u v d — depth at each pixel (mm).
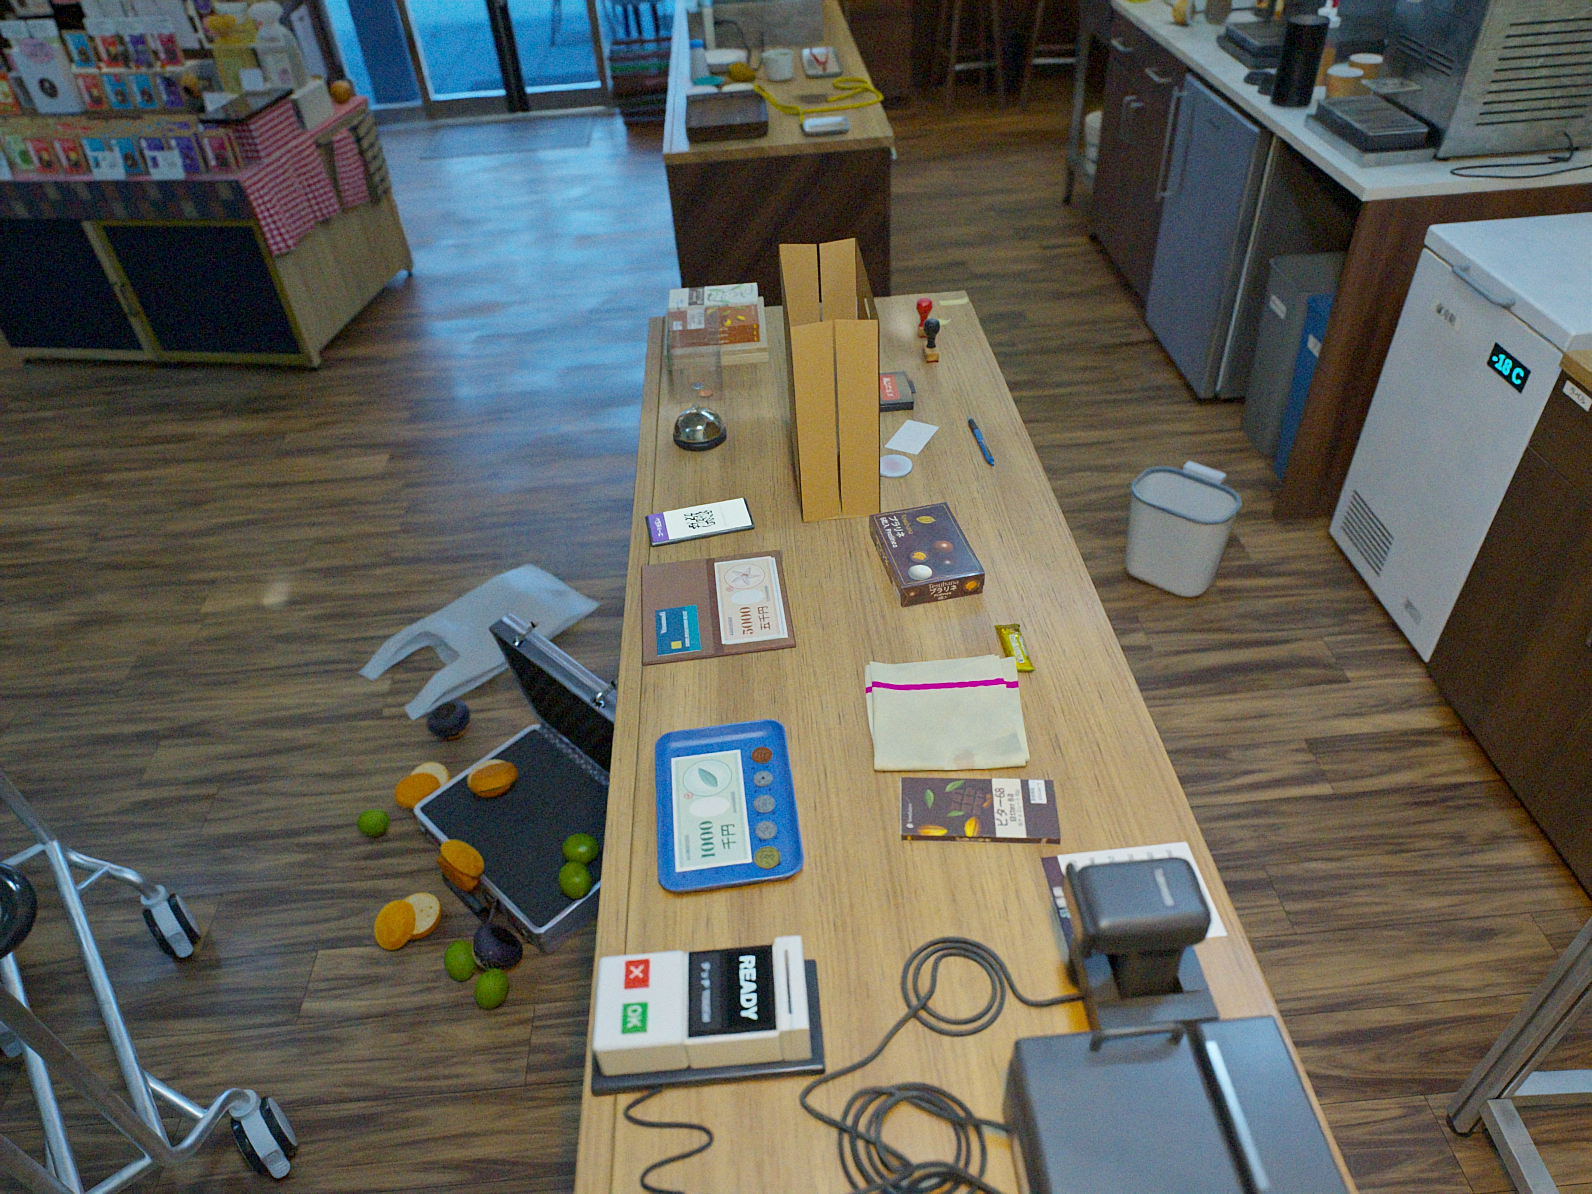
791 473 1602
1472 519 2214
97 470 3444
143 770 2439
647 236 4657
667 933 1022
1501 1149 1561
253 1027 1943
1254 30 3074
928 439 1649
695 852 1083
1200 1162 721
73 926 1807
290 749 2463
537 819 2172
